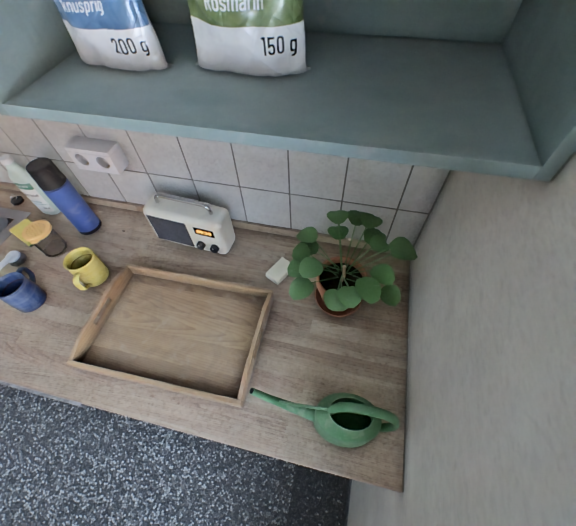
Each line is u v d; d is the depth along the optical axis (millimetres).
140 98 438
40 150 988
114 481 1430
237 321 862
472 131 373
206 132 398
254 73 457
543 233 344
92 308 907
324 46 516
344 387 765
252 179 879
